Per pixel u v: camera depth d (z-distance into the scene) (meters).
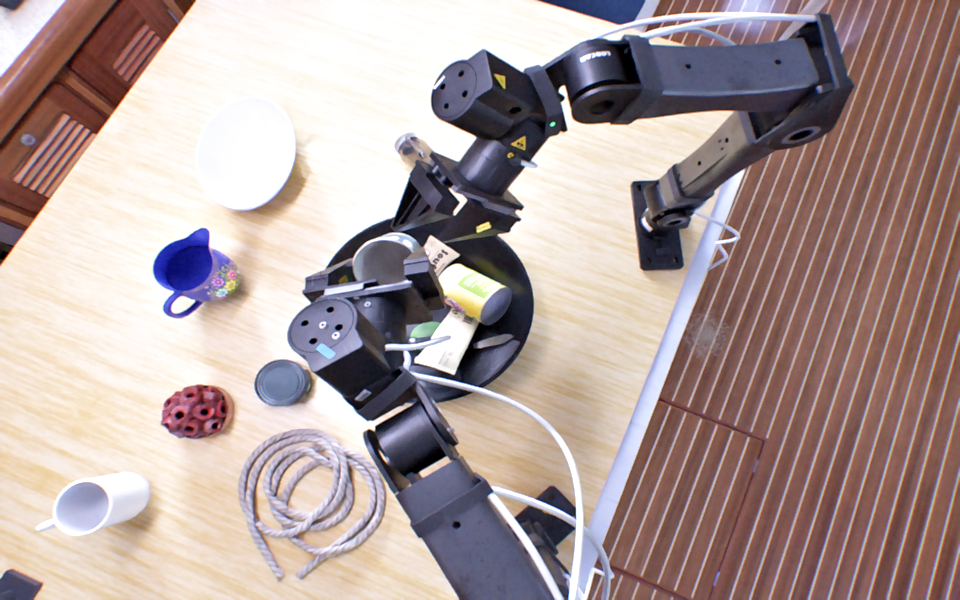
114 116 1.001
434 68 1.020
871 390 1.730
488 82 0.423
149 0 1.188
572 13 1.049
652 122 0.983
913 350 1.763
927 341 1.770
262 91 1.011
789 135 0.552
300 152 0.976
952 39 2.078
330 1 1.064
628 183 0.951
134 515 0.779
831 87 0.469
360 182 0.958
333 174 0.963
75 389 0.868
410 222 0.554
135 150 0.981
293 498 0.820
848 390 1.731
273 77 1.019
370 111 0.997
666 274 0.906
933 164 1.939
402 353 0.485
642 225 0.906
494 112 0.454
